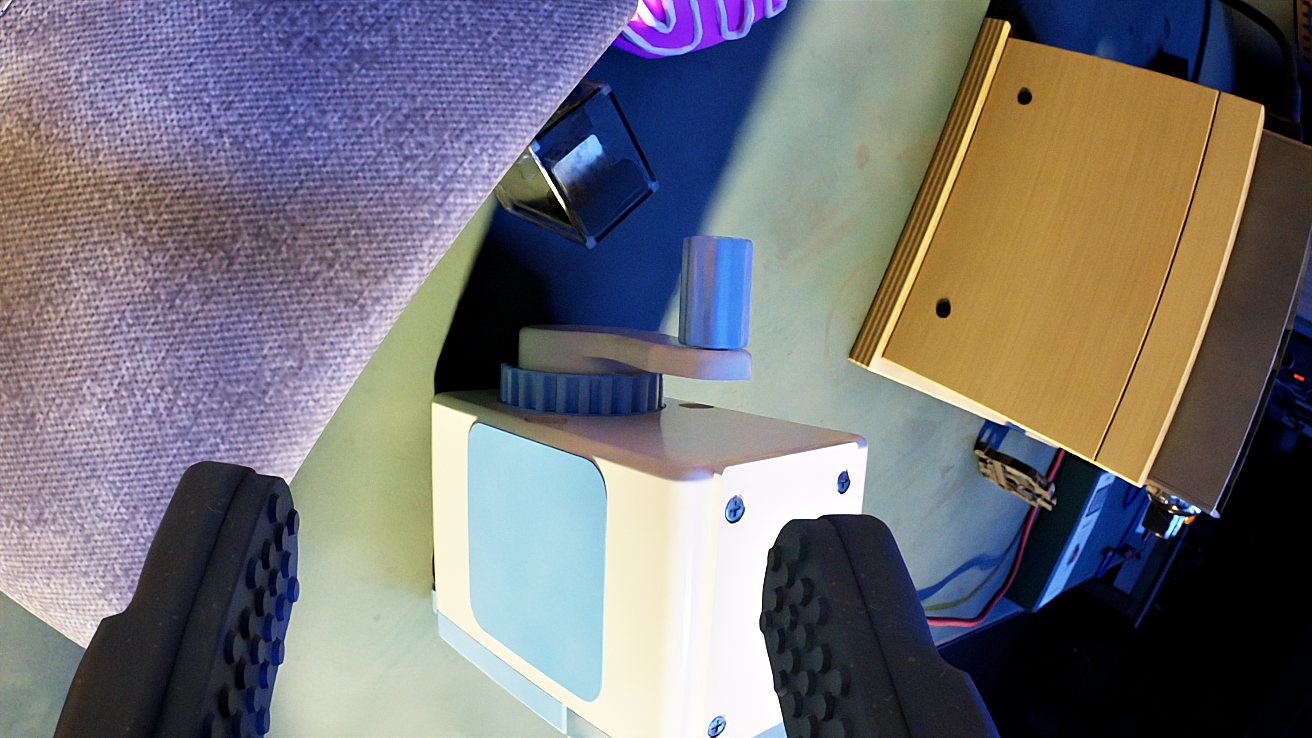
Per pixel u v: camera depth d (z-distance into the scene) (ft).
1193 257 0.752
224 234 0.361
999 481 1.559
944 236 0.990
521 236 0.649
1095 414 0.811
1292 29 1.966
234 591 0.185
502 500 0.552
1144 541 4.905
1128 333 0.798
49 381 0.323
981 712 0.194
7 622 0.432
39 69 0.296
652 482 0.432
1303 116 2.206
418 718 0.778
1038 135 0.915
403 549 0.687
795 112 0.804
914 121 0.952
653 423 0.552
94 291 0.331
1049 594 2.126
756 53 0.737
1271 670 22.880
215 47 0.342
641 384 0.591
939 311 0.977
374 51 0.383
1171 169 0.782
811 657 0.235
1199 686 18.164
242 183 0.362
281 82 0.363
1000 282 0.925
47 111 0.302
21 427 0.317
